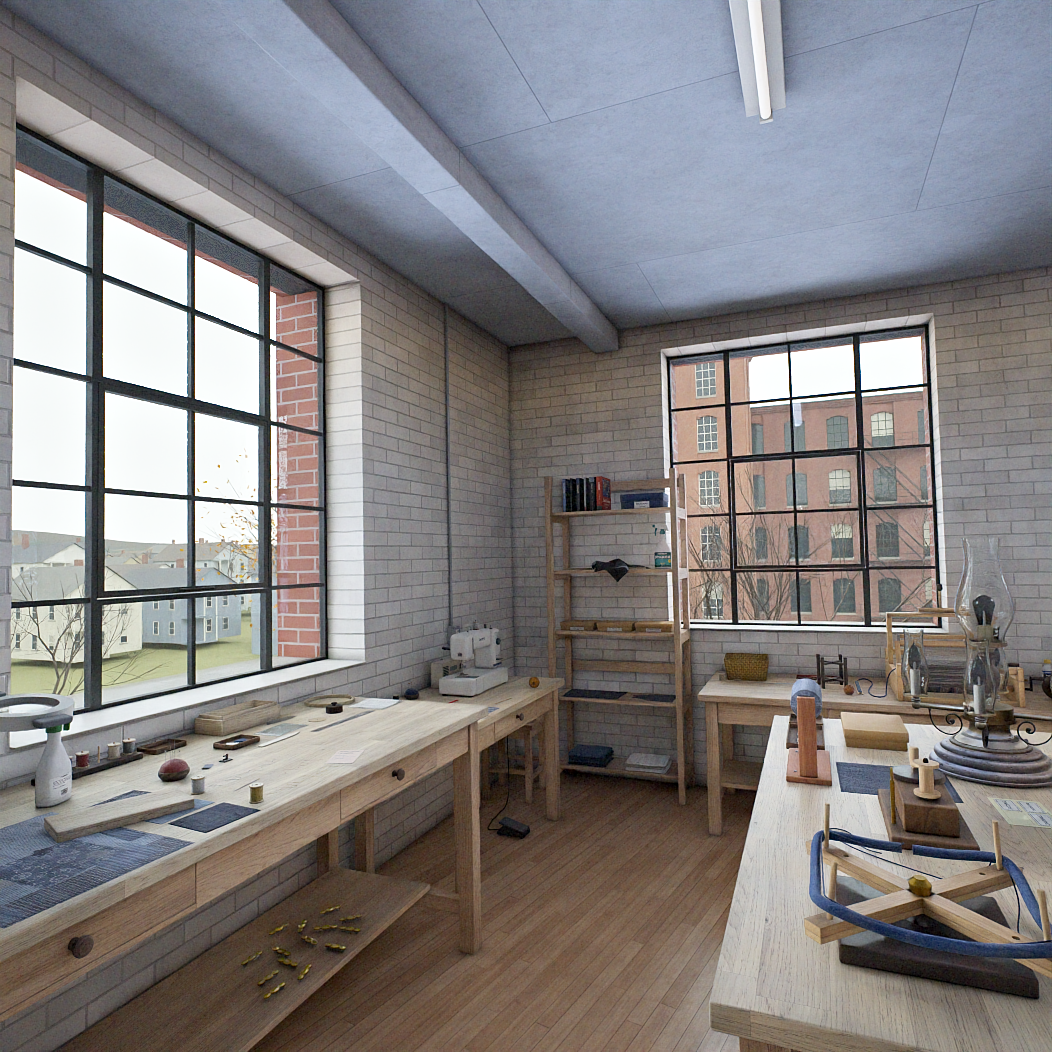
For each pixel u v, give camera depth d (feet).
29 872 4.060
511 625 15.291
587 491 14.005
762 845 4.226
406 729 7.308
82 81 6.518
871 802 4.907
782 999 2.767
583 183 8.870
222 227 8.748
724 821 11.906
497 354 15.112
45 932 3.537
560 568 15.038
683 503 13.913
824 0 6.005
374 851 10.328
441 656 12.383
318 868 8.923
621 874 10.009
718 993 2.813
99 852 4.323
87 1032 5.880
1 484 5.739
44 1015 5.904
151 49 6.409
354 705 8.518
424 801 11.679
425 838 11.450
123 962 6.584
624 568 13.552
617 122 7.636
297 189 8.869
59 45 6.325
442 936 8.464
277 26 5.616
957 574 12.195
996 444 12.031
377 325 10.891
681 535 13.909
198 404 8.455
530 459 15.386
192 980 6.583
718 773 11.338
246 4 5.388
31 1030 5.804
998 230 10.431
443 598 12.525
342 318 10.614
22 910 3.611
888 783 5.290
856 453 13.478
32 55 6.097
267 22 5.572
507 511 15.310
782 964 3.002
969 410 12.200
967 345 12.242
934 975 2.862
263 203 8.666
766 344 14.153
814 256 11.212
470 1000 7.226
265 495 9.441
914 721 10.316
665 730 14.066
